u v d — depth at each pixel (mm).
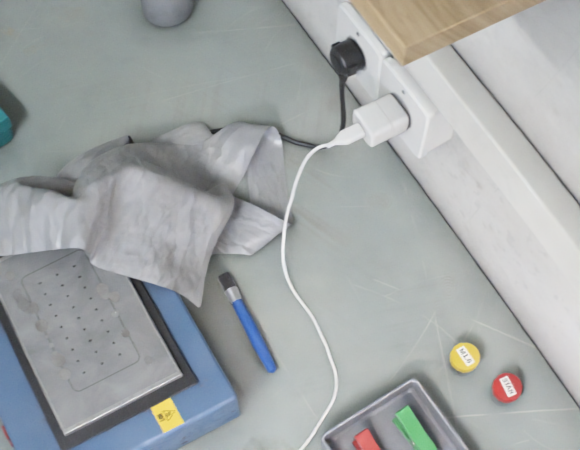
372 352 1031
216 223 1057
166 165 1085
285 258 1084
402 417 961
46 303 965
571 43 710
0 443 985
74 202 944
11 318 957
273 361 1020
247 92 1190
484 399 1004
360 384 1014
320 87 1193
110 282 976
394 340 1037
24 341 946
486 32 821
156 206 1013
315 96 1186
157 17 1222
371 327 1044
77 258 988
